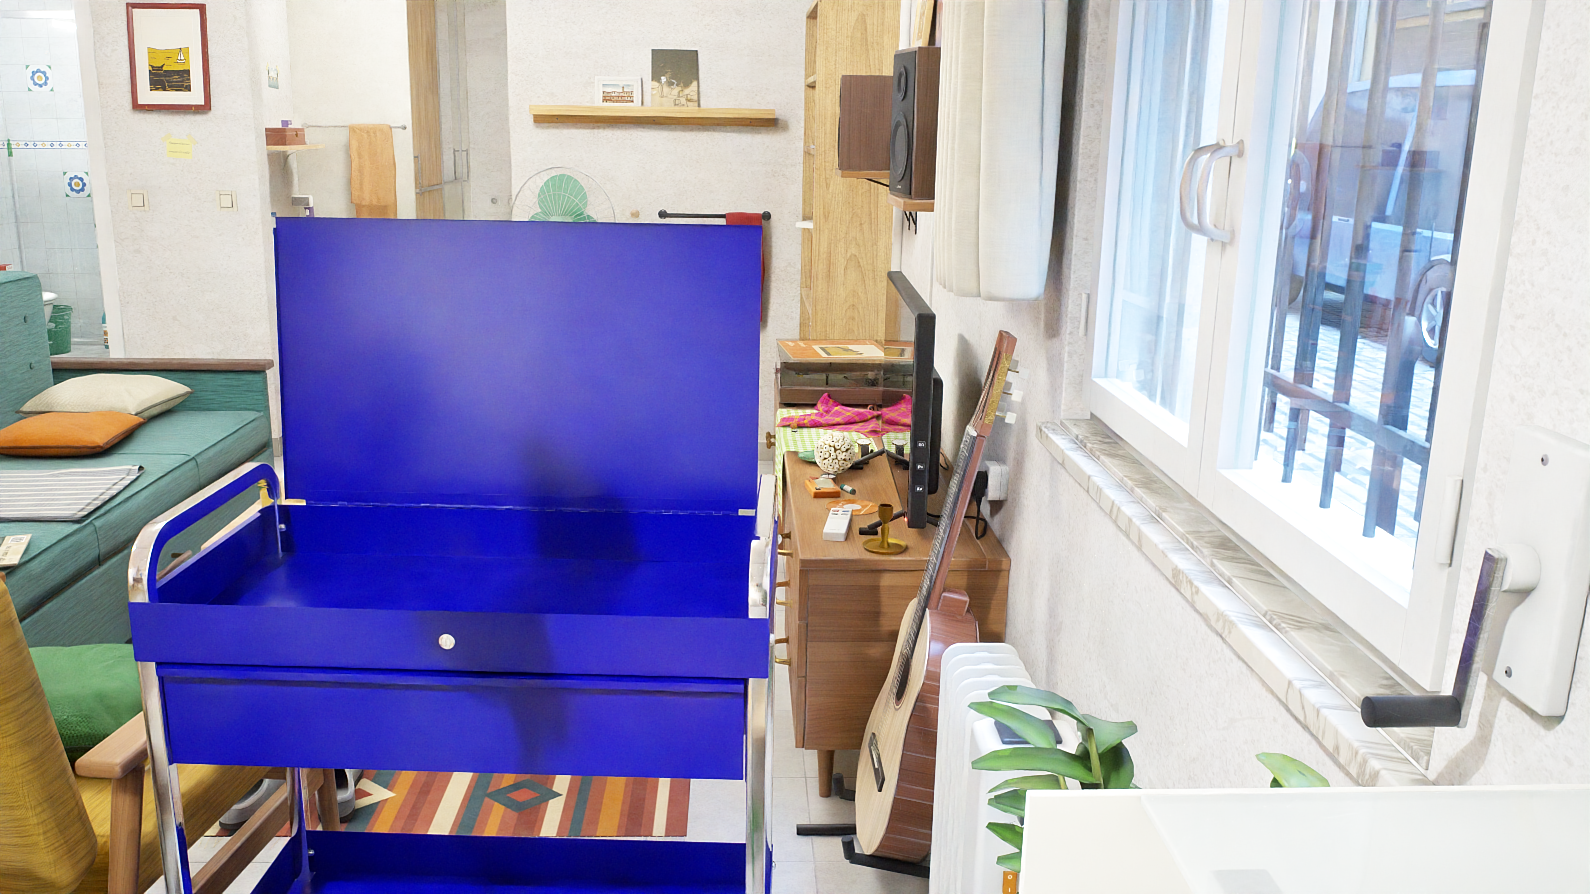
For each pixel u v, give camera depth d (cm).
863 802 244.5
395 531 190.4
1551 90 85.5
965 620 229.4
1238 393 149.2
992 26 194.5
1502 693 90.6
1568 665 82.3
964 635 226.4
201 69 490.9
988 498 258.2
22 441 352.4
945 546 227.3
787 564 309.1
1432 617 103.7
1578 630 81.7
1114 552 185.1
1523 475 85.3
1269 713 130.7
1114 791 45.2
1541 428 85.1
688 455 187.7
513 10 493.3
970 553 255.9
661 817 261.9
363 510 189.6
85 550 303.3
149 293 514.1
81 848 163.4
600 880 204.4
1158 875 46.0
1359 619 116.0
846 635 257.0
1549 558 82.4
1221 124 150.3
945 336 336.7
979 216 204.7
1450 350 101.4
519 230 182.6
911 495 254.0
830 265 438.0
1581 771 81.9
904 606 256.0
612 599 175.5
